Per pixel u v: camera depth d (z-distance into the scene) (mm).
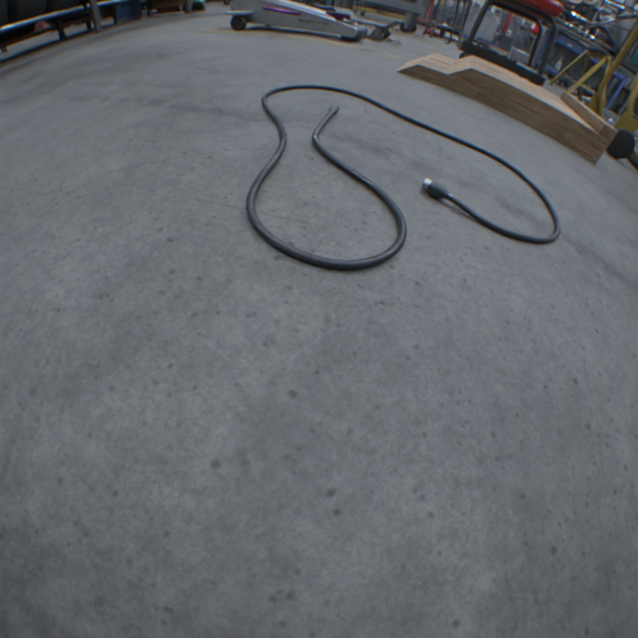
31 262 181
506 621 97
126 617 87
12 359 141
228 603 99
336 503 129
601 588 100
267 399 153
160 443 134
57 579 88
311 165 275
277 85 421
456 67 594
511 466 143
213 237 209
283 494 129
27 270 177
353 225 231
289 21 829
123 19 1809
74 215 212
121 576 97
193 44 666
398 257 218
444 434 151
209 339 167
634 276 276
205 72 458
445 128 398
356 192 257
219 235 210
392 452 144
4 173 250
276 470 134
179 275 188
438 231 242
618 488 135
